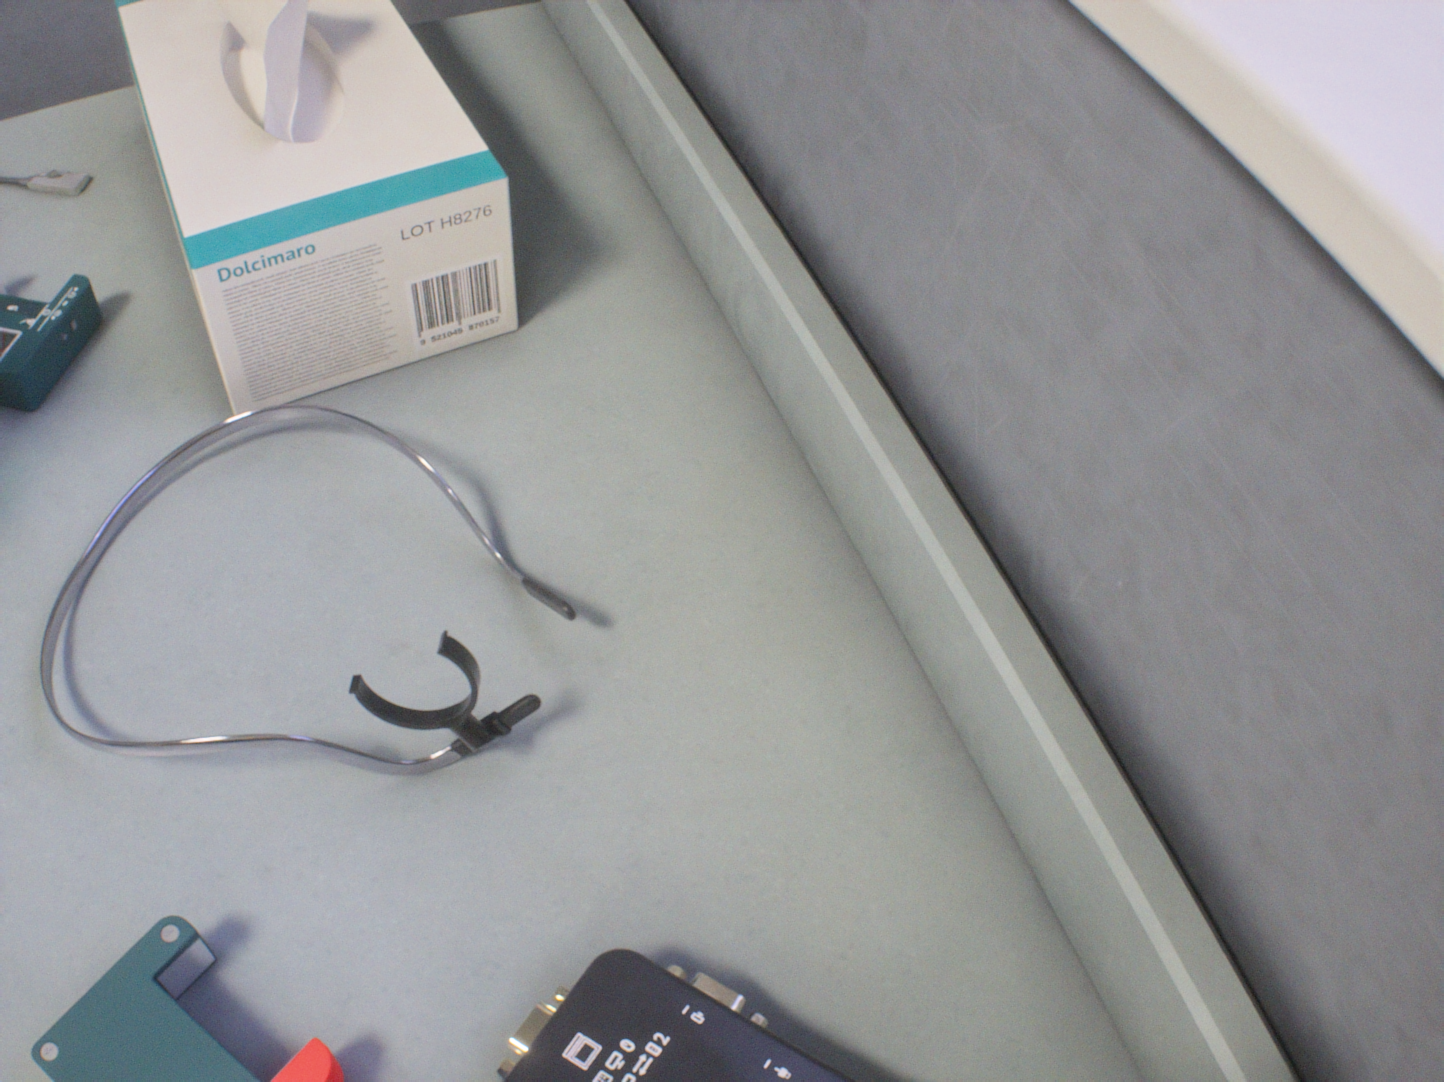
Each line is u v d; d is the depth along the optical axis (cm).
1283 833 29.1
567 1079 31.1
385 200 44.4
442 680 41.2
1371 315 22.6
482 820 38.2
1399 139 21.4
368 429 44.0
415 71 49.8
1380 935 26.2
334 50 50.7
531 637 42.4
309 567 43.7
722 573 44.4
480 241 47.1
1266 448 26.7
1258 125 22.5
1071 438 34.3
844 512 45.1
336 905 36.2
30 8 61.1
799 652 42.5
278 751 39.2
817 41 42.3
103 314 51.2
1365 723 25.5
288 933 35.5
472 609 42.9
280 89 48.0
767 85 47.5
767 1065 31.6
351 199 44.4
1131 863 32.8
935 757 40.3
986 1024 34.9
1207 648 30.6
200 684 40.5
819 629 43.1
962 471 41.0
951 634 39.2
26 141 59.1
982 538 40.8
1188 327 28.2
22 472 45.7
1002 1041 34.6
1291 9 24.3
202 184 44.8
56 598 42.2
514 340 51.0
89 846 36.6
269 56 46.4
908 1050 34.4
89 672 40.5
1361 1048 27.5
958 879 37.7
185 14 52.8
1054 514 36.2
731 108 51.6
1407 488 22.9
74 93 66.1
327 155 46.0
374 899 36.4
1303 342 24.7
